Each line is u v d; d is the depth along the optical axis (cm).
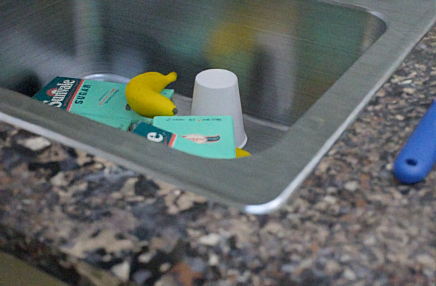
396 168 44.6
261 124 86.2
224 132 70.2
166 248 39.0
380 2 74.2
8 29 82.7
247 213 41.9
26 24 85.1
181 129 70.2
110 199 43.0
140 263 37.9
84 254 38.5
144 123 65.4
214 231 40.3
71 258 38.6
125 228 40.5
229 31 83.5
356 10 73.4
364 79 57.7
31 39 86.4
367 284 36.5
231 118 71.9
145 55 92.8
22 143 48.8
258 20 80.6
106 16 93.4
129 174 45.5
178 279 36.8
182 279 36.8
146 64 93.4
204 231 40.3
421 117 52.5
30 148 48.2
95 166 46.3
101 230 40.4
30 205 42.4
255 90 85.2
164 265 37.7
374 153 48.0
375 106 54.0
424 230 40.5
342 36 75.6
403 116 52.6
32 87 88.6
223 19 83.3
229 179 44.6
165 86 84.1
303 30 77.9
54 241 39.5
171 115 71.8
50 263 40.2
